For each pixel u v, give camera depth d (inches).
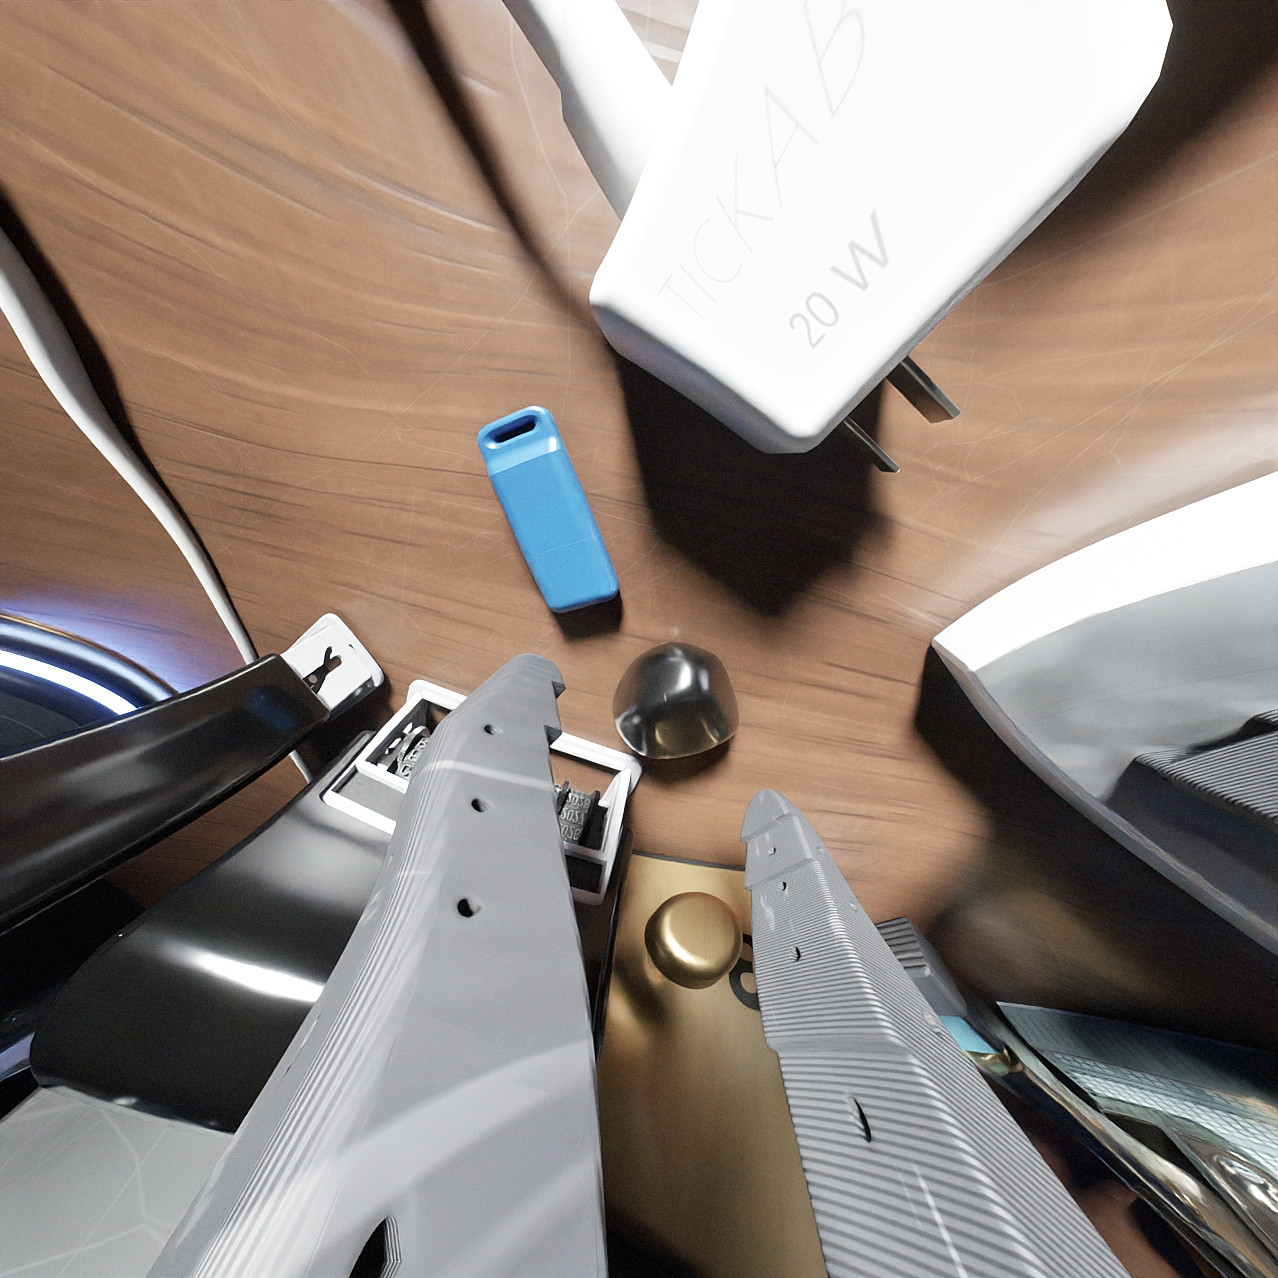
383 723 5.15
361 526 3.82
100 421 3.59
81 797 2.22
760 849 2.48
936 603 3.34
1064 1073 6.23
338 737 5.55
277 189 2.67
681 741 3.66
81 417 3.55
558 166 2.36
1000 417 2.60
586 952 2.52
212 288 2.99
